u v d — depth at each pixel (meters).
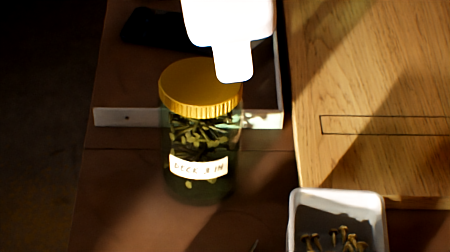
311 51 1.031
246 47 0.431
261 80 1.019
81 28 2.671
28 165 2.221
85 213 0.856
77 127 2.334
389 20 1.082
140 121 0.947
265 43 1.073
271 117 0.945
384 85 0.987
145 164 0.909
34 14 2.718
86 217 0.852
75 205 0.863
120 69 1.027
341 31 1.063
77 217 0.851
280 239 0.837
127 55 1.048
